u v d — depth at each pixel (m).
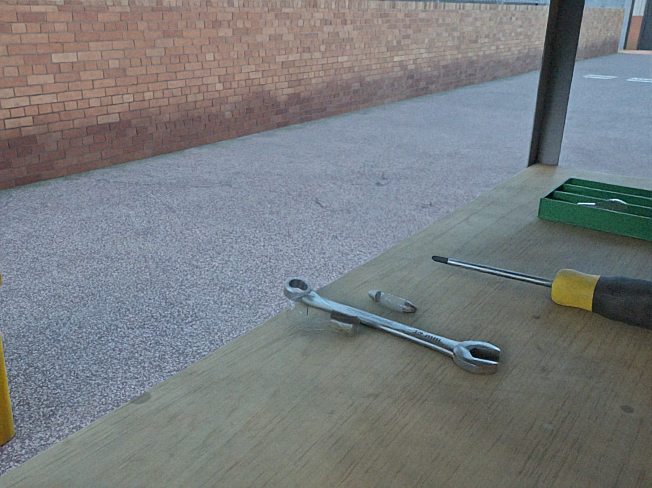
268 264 3.400
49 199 4.427
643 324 0.417
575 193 0.682
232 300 2.981
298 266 3.381
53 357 2.477
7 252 3.490
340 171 5.324
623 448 0.307
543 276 0.502
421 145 6.380
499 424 0.322
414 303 0.452
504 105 9.105
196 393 0.343
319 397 0.342
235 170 5.289
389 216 4.213
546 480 0.285
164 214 4.163
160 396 0.340
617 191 0.688
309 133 6.862
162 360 2.471
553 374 0.368
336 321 0.398
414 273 0.503
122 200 4.437
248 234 3.834
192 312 2.858
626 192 0.683
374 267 0.513
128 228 3.894
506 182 0.770
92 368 2.408
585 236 0.592
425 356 0.384
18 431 2.050
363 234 3.872
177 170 5.253
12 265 3.322
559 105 0.836
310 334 0.407
